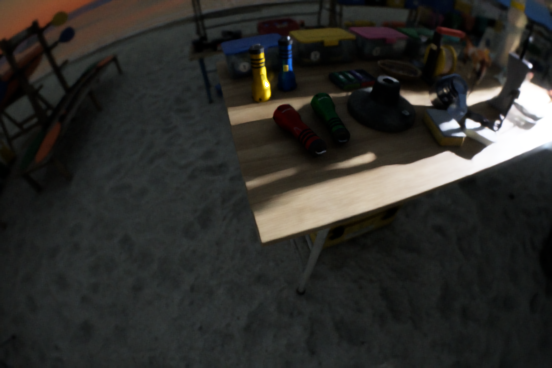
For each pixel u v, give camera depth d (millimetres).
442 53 555
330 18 3342
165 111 1990
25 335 776
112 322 905
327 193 403
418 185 400
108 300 974
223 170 1470
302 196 403
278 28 1692
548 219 1023
